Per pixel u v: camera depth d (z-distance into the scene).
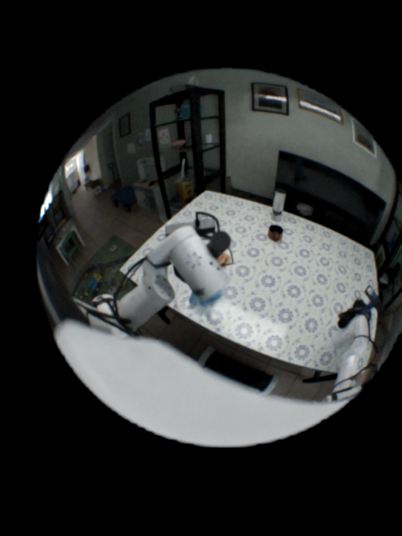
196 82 0.706
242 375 0.946
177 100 1.072
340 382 0.210
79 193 4.268
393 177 0.544
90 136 1.888
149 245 0.905
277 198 0.907
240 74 0.617
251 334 0.593
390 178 0.607
